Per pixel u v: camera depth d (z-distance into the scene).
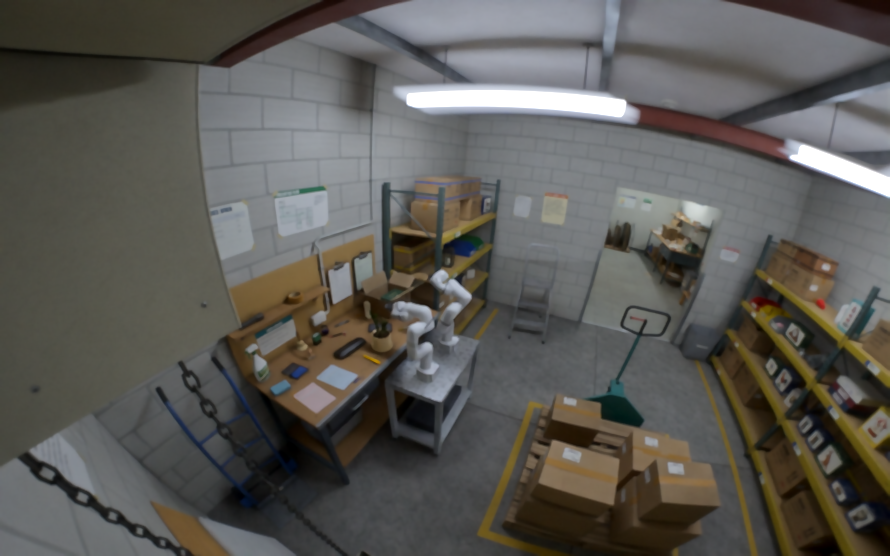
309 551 1.199
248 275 1.455
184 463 1.116
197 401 1.225
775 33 0.518
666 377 2.933
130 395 0.864
